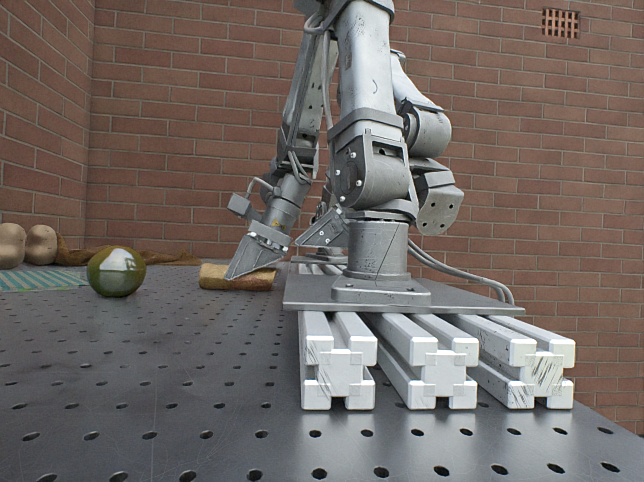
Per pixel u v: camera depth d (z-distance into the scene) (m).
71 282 0.507
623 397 1.570
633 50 1.571
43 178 1.085
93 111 1.315
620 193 1.565
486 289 1.495
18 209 0.991
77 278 0.552
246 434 0.144
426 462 0.131
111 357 0.225
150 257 0.869
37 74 1.041
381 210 0.322
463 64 1.480
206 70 1.361
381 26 0.347
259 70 1.384
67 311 0.345
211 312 0.369
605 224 1.557
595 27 1.549
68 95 1.186
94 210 1.316
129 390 0.179
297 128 0.485
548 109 1.525
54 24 1.104
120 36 1.325
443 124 0.408
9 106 0.945
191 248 1.357
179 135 1.350
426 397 0.170
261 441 0.140
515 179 1.508
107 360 0.219
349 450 0.136
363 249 0.298
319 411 0.166
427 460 0.132
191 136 1.355
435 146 0.413
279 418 0.158
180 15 1.350
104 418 0.152
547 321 1.527
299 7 0.435
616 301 1.565
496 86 1.497
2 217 0.938
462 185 1.481
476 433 0.153
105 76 1.320
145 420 0.151
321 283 0.326
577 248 1.542
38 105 1.050
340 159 0.343
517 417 0.169
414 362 0.170
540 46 1.520
